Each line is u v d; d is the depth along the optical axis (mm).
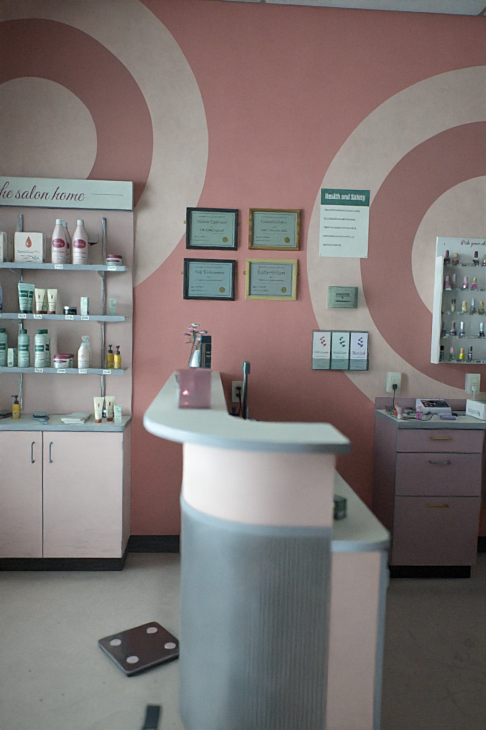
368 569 1617
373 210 3343
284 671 1621
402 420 3040
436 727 1985
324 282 3358
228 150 3270
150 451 3372
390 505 3112
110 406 3130
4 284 3237
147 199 3264
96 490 3038
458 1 3137
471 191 3368
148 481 3384
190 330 3333
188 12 3202
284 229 3313
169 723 1972
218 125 3256
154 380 3342
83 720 1976
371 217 3345
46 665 2281
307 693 1631
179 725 1963
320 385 3402
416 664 2351
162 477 3387
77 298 3267
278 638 1614
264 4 3222
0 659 2313
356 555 1612
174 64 3218
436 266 3367
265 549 1599
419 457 3037
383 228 3354
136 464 3373
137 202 3262
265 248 3305
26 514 3026
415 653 2429
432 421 3033
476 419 3134
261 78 3251
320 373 3396
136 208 3264
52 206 3165
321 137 3295
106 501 3046
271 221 3306
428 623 2676
